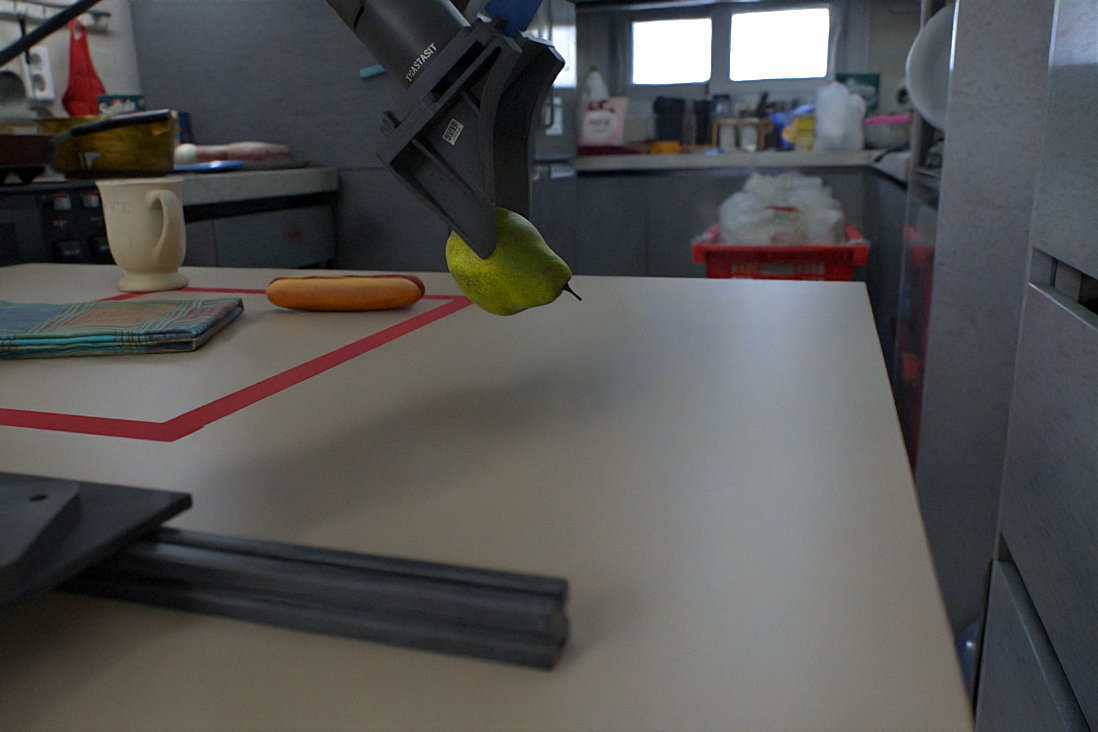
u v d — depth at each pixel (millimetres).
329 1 527
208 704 236
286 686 243
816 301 810
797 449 421
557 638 249
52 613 285
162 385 566
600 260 3659
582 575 302
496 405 505
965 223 1354
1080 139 722
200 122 2193
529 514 353
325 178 2048
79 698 240
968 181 1339
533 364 598
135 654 260
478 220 515
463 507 362
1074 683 661
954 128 1327
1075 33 753
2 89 1887
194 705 235
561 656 254
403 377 572
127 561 284
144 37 2183
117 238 936
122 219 929
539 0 515
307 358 631
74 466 421
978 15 1283
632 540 328
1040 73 1277
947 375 1415
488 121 489
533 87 558
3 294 966
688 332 689
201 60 2151
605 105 3867
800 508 353
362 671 249
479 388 541
